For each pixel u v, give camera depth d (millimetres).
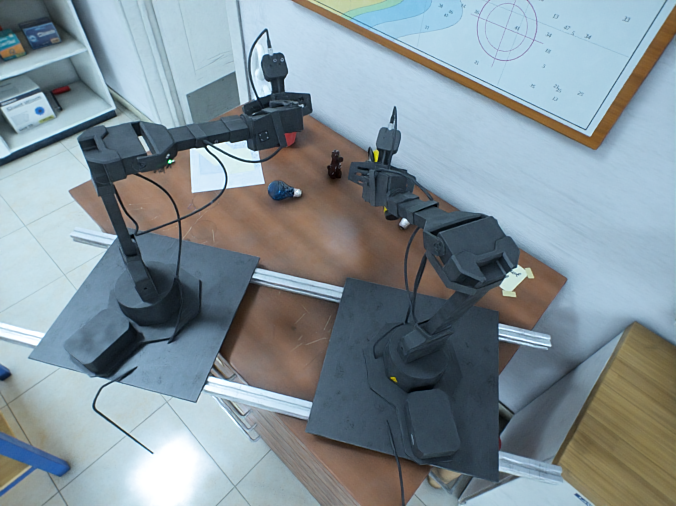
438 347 846
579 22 782
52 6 2489
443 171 1250
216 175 1304
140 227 1163
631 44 746
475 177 1180
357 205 1260
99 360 850
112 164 631
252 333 987
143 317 909
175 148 696
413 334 773
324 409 854
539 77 887
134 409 1724
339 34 1231
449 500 1587
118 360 884
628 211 938
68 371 1804
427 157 1263
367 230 1202
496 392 896
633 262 997
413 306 729
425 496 1591
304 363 950
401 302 1019
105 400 1739
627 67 769
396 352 851
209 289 1012
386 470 825
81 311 958
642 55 744
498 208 1186
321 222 1211
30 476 1559
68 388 1760
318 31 1282
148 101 2566
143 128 698
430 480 1591
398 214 723
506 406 1735
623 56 764
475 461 810
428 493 1597
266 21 1422
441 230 601
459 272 543
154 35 2308
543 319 1308
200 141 713
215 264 1057
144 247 1077
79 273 2107
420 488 1606
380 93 1249
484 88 987
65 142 2699
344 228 1202
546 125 934
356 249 1158
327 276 1098
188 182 1280
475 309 1019
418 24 1012
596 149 891
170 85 2553
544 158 1005
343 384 888
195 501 1539
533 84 903
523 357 1480
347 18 1149
